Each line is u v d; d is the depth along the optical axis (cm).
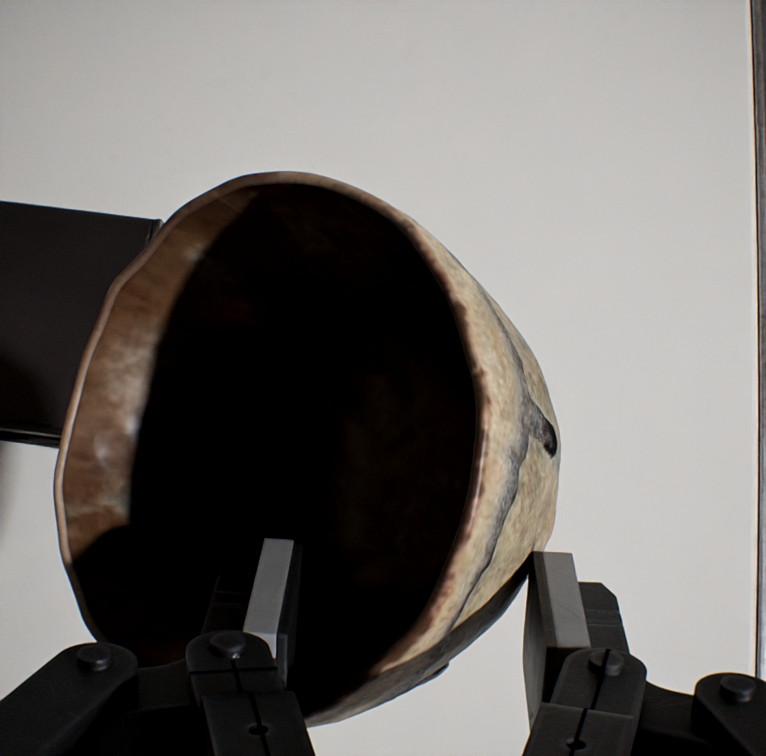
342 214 26.7
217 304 29.5
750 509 44.7
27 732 19.6
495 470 23.5
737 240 47.0
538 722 19.5
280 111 48.2
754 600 44.0
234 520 30.5
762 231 47.1
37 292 44.4
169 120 48.1
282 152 47.8
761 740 20.1
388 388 30.9
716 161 47.7
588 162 47.7
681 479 45.0
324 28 49.0
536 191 47.4
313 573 30.5
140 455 29.8
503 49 48.8
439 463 30.2
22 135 48.0
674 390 45.7
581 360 46.0
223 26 49.1
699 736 21.1
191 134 48.0
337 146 47.9
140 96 48.4
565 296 46.5
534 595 25.1
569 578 24.9
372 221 26.2
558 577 24.9
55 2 49.4
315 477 31.3
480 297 24.7
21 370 43.8
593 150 47.8
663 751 21.3
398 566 30.3
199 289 29.1
